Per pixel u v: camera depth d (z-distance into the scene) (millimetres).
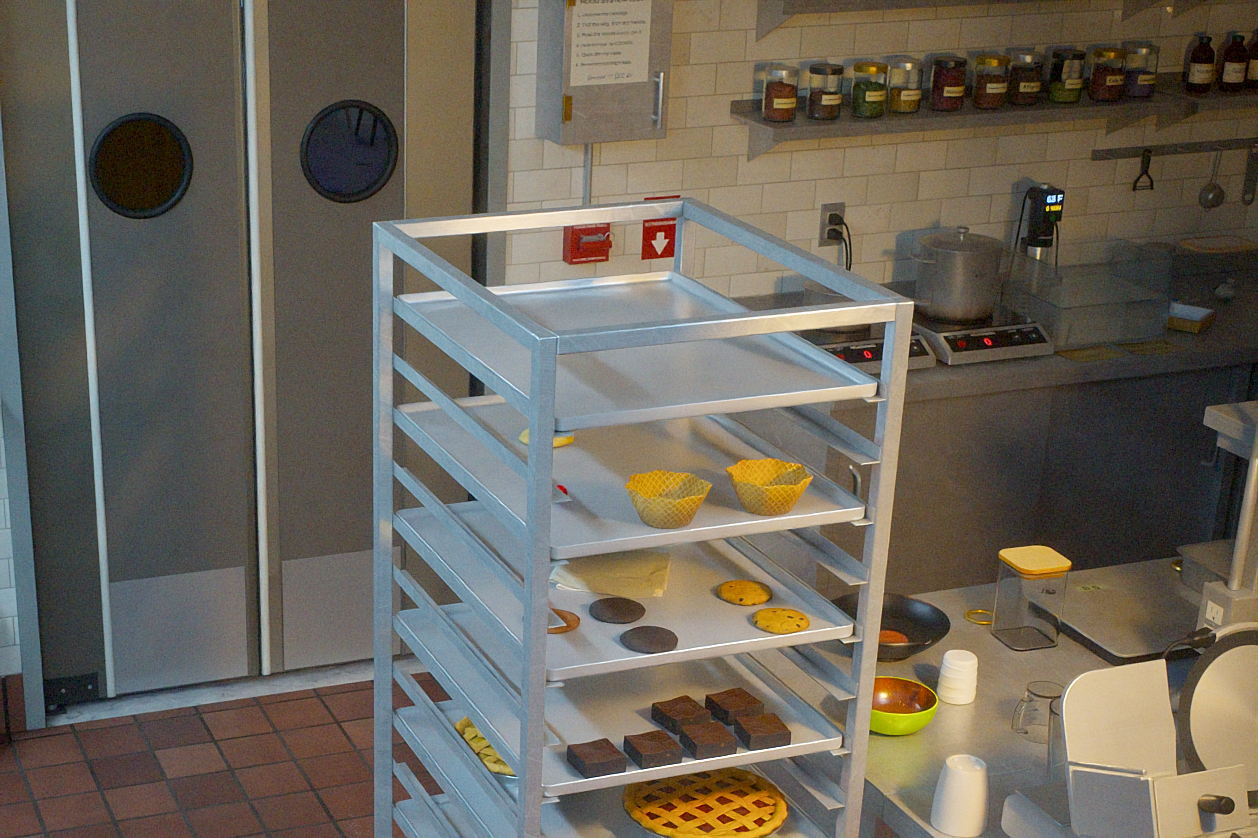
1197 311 5428
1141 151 5715
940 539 5244
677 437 3107
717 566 3100
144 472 5243
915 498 5171
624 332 2566
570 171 5212
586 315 3083
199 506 5326
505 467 2988
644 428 3145
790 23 5247
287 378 5268
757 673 3157
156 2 4808
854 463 5073
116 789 5036
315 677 5605
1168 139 5739
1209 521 5520
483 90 5102
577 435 3116
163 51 4856
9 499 5067
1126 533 5456
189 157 4964
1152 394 5308
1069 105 5368
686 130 5269
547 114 5051
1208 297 5704
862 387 2721
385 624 3328
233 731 5315
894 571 5236
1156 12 5572
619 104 5009
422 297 3143
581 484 2924
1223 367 5312
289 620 5533
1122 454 5352
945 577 5295
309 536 5458
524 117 5118
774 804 3071
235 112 4965
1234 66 5512
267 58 4939
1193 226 5877
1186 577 3861
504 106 5084
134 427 5189
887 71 5183
